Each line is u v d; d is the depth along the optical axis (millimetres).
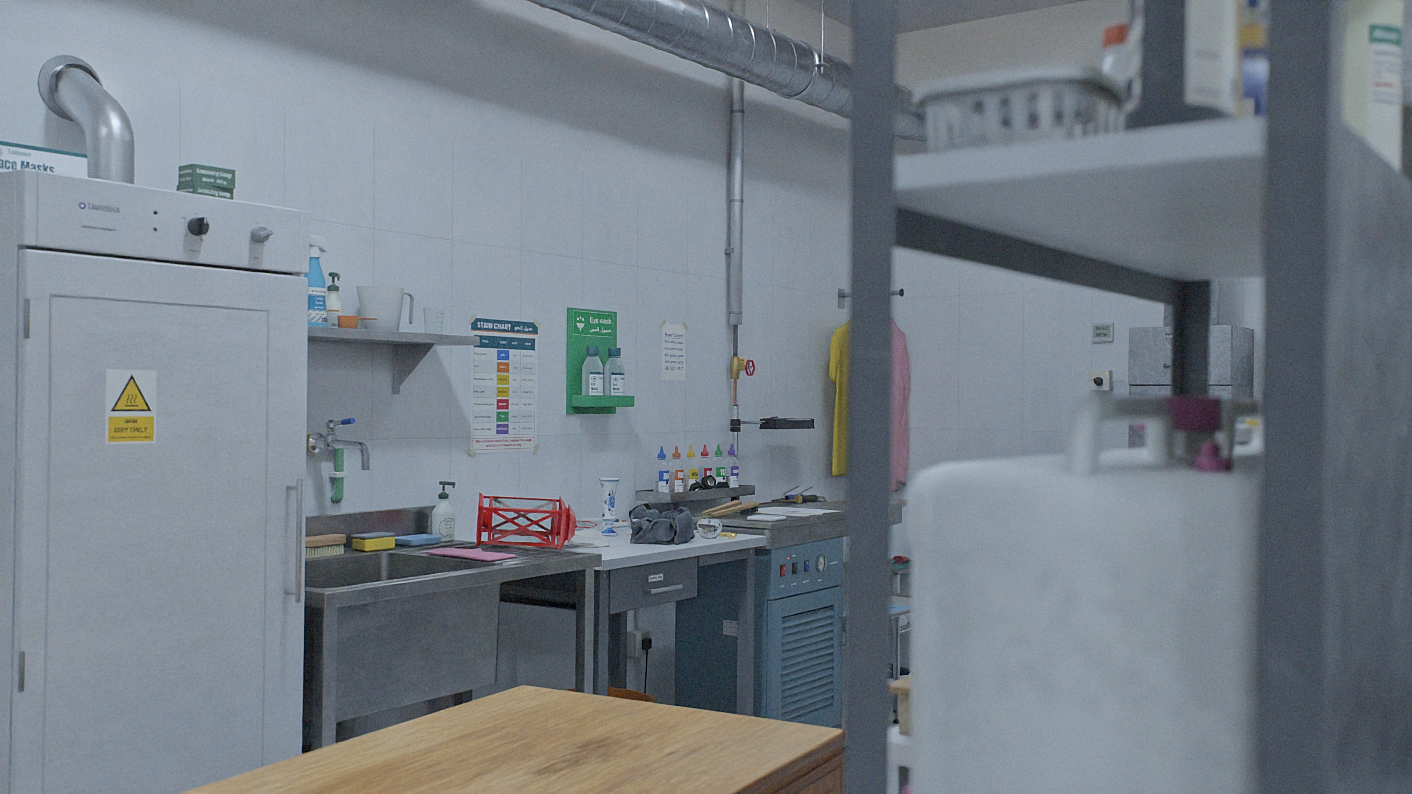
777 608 4389
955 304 5896
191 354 2602
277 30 3495
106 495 2463
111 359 2469
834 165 5884
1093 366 5531
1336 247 710
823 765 2326
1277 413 706
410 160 3857
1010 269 1060
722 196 5172
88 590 2437
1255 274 1376
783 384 5534
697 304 5027
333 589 2888
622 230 4655
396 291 3609
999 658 857
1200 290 1446
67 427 2403
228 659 2675
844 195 5960
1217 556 776
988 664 861
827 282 5826
